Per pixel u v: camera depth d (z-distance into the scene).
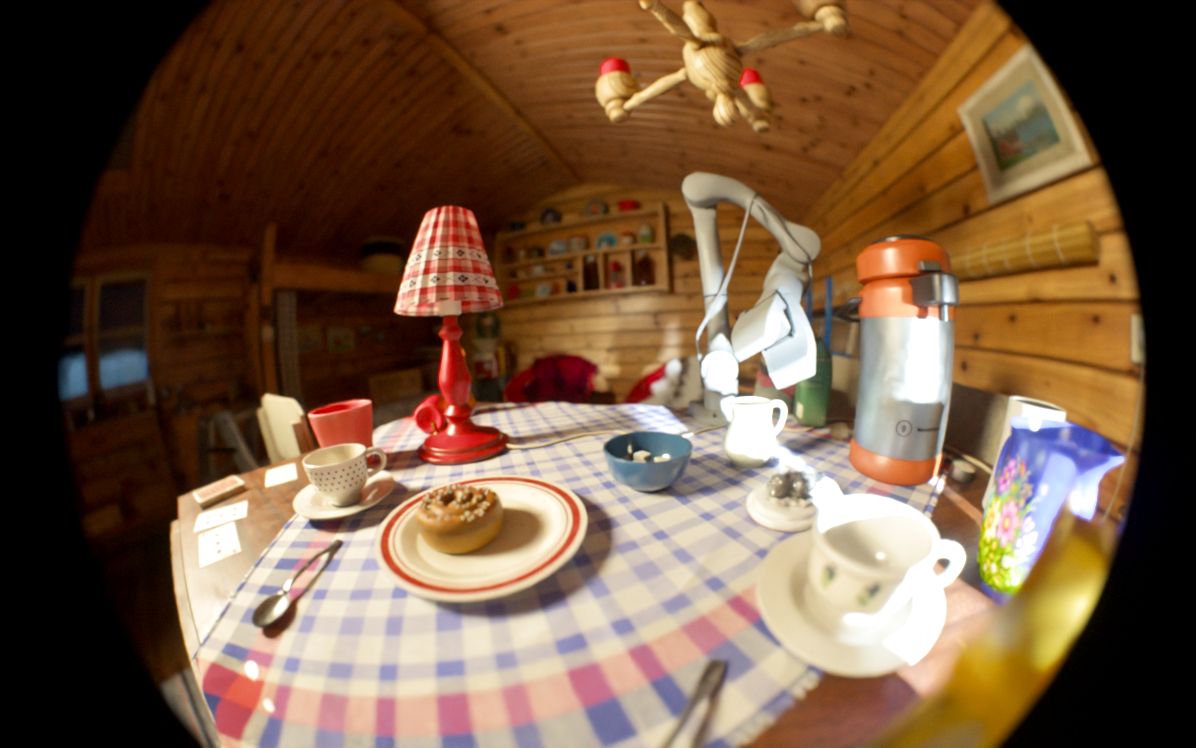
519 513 0.282
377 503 0.287
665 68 0.901
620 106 0.450
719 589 0.175
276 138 0.691
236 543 0.142
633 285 2.450
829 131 0.911
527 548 0.227
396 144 1.280
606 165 2.073
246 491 0.238
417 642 0.125
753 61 0.701
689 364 2.156
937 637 0.067
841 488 0.271
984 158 0.261
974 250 0.405
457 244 0.399
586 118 1.449
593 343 2.670
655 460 0.341
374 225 1.912
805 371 0.361
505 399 2.268
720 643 0.130
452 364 0.449
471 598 0.155
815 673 0.090
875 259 0.248
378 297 2.175
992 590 0.059
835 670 0.078
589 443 0.501
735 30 0.576
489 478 0.338
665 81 0.372
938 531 0.150
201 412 0.769
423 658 0.114
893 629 0.086
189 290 0.759
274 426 0.558
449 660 0.117
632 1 0.551
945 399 0.208
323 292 1.636
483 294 0.416
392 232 2.128
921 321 0.212
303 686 0.059
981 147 0.252
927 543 0.098
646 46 0.791
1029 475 0.056
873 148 0.818
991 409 0.256
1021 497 0.058
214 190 0.597
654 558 0.218
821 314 1.632
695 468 0.380
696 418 0.575
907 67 0.332
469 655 0.124
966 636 0.051
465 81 1.067
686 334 2.425
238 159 0.595
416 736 0.063
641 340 2.542
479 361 2.608
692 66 0.309
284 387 1.188
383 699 0.078
